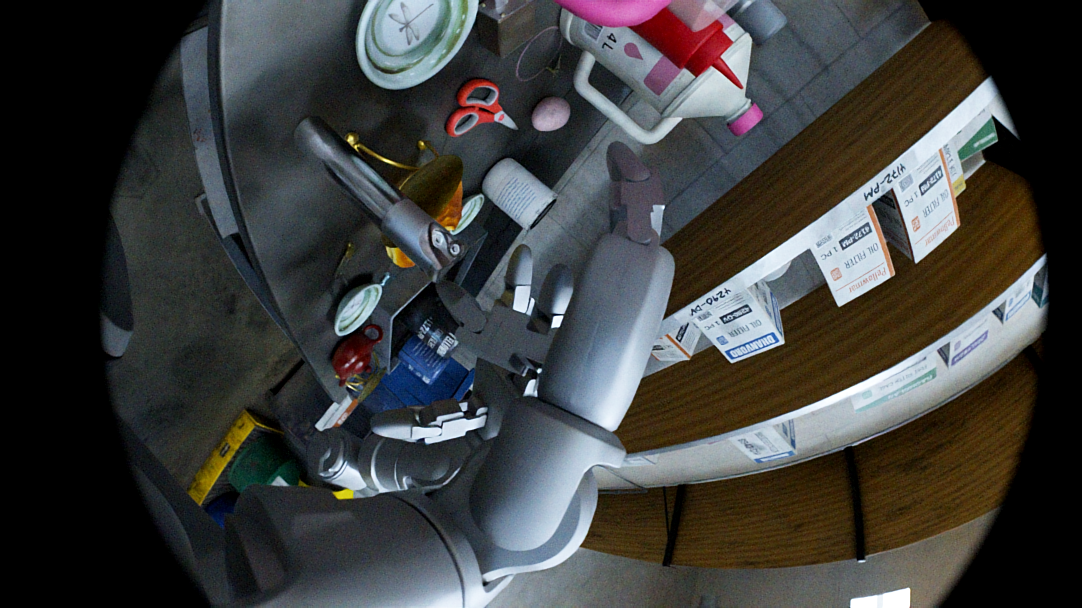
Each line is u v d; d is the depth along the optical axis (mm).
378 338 438
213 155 264
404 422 182
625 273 106
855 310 402
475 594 60
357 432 1661
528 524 78
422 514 72
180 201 290
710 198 537
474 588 61
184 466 466
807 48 271
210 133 224
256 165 92
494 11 143
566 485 85
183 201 302
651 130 312
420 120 216
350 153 117
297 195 143
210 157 258
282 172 116
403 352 622
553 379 106
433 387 911
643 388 892
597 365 100
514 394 205
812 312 507
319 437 215
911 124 132
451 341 488
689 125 461
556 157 565
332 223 205
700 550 1246
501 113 324
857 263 259
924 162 141
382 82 122
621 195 132
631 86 287
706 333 423
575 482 87
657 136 313
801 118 360
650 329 105
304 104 98
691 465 1320
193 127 171
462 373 1006
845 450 847
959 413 461
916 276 290
